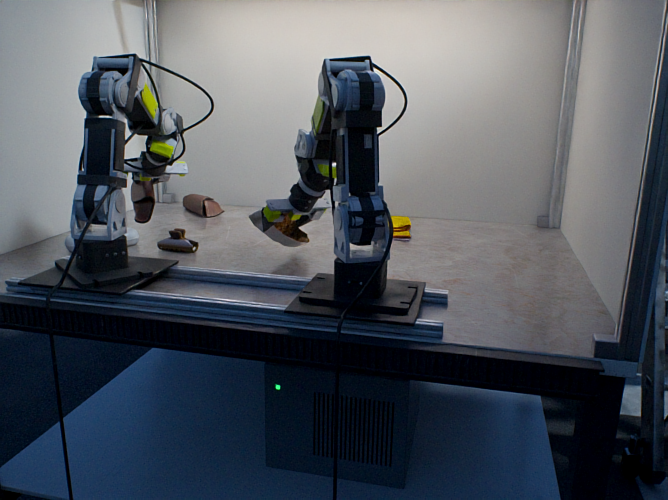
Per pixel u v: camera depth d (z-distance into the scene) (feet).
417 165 5.648
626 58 3.400
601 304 3.468
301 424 4.262
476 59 5.287
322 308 3.084
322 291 3.254
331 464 4.290
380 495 4.141
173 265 3.829
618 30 3.655
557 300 3.522
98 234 3.516
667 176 2.494
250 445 4.694
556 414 6.710
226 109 5.943
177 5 5.787
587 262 4.055
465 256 4.429
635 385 7.400
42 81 4.525
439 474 4.379
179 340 3.163
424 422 5.066
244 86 5.840
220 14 5.712
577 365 2.705
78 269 3.560
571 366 2.696
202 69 5.894
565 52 5.108
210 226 5.232
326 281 3.424
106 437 4.760
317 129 3.497
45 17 4.500
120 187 3.628
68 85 4.818
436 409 5.277
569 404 6.931
